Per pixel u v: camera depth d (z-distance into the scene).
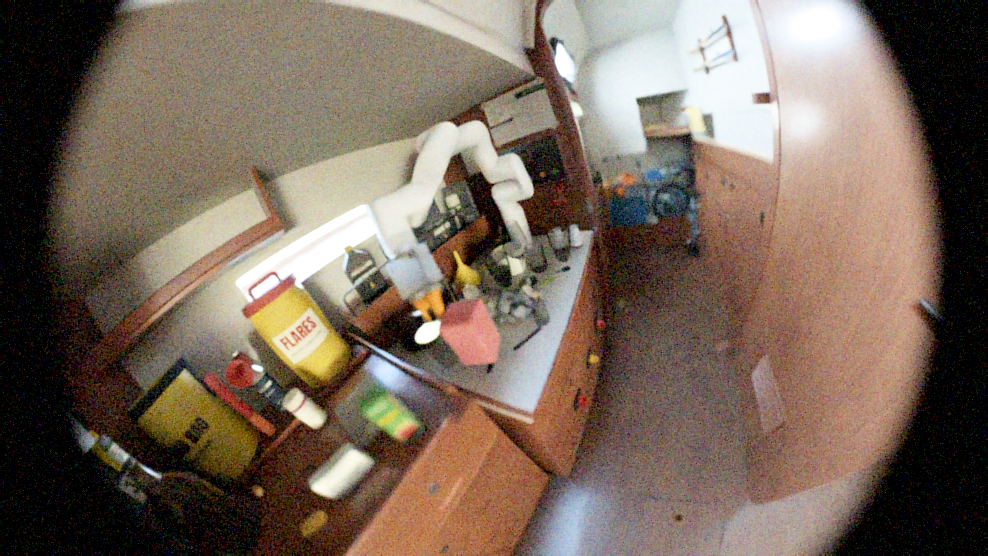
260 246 0.457
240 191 0.448
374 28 0.217
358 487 0.221
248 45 0.110
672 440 0.653
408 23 0.238
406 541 0.185
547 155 0.849
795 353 0.310
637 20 0.853
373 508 0.189
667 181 2.027
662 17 0.778
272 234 0.444
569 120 0.748
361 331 0.790
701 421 0.645
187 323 0.299
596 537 0.442
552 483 0.720
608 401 0.984
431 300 0.447
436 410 0.341
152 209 0.160
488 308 0.623
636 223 2.054
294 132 0.387
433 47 0.340
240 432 0.265
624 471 0.644
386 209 0.440
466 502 0.307
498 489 0.400
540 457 0.568
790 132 0.275
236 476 0.191
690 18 0.593
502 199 0.883
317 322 0.487
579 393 0.657
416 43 0.305
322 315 0.527
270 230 0.440
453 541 0.257
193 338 0.306
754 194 0.636
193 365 0.287
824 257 0.224
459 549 0.263
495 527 0.377
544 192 0.988
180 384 0.176
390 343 0.696
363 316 0.626
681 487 0.462
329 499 0.198
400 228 0.444
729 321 0.963
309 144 0.501
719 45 0.498
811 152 0.215
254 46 0.118
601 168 3.586
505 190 0.857
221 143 0.223
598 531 0.461
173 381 0.161
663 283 1.530
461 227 1.134
